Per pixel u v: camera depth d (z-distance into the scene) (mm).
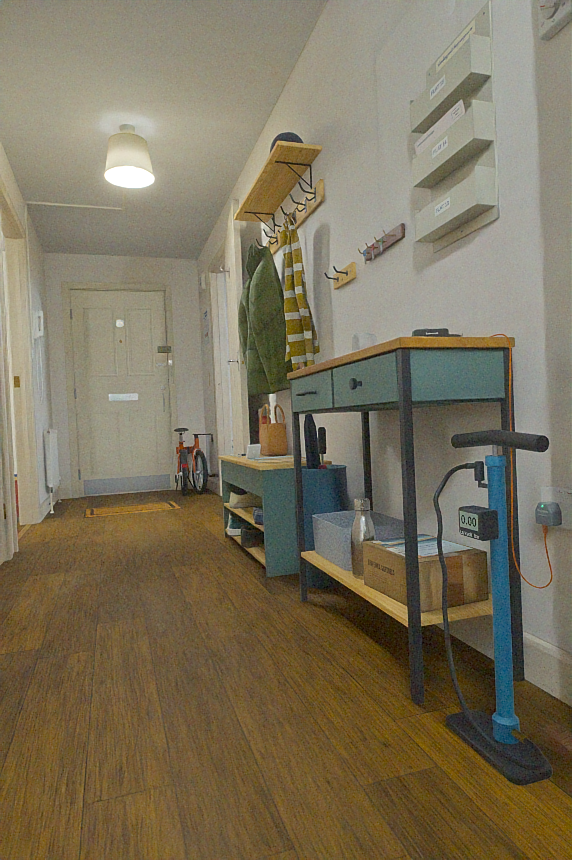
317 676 1360
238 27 2372
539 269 1216
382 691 1271
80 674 1432
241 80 2739
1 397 2765
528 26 1212
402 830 841
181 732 1138
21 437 3852
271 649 1535
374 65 1885
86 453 5323
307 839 831
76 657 1541
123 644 1619
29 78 2649
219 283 4935
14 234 3736
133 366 5449
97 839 851
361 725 1134
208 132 3210
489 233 1367
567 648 1192
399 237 1754
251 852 811
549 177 1177
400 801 904
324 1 2247
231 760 1035
